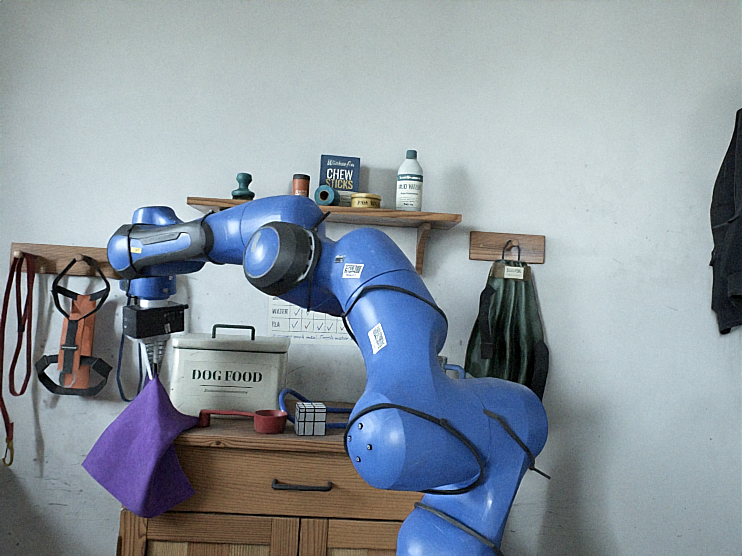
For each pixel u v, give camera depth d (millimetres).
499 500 605
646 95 1654
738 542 1619
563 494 1602
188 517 1148
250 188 1595
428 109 1625
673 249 1641
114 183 1580
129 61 1594
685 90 1659
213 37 1606
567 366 1616
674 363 1629
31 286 1496
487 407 603
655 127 1652
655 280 1635
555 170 1634
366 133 1615
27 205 1568
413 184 1505
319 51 1618
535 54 1644
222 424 1232
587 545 1600
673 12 1666
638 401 1621
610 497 1608
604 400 1617
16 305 1502
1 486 1539
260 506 1155
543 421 654
